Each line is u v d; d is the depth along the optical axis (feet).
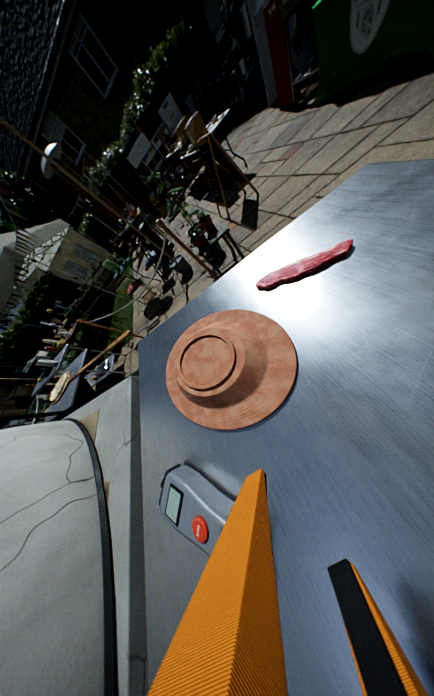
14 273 11.279
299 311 0.689
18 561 0.677
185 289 8.200
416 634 0.301
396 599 0.325
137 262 17.763
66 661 0.559
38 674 0.522
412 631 0.304
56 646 0.570
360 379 0.486
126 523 0.828
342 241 0.692
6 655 0.522
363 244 0.634
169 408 0.954
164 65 14.427
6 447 1.160
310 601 0.388
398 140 4.122
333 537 0.403
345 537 0.392
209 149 5.878
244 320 0.829
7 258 10.531
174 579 0.586
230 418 0.670
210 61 13.937
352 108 5.691
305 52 9.458
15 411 23.873
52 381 9.175
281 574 0.433
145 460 0.910
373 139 4.616
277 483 0.512
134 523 0.833
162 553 0.649
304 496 0.463
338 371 0.527
